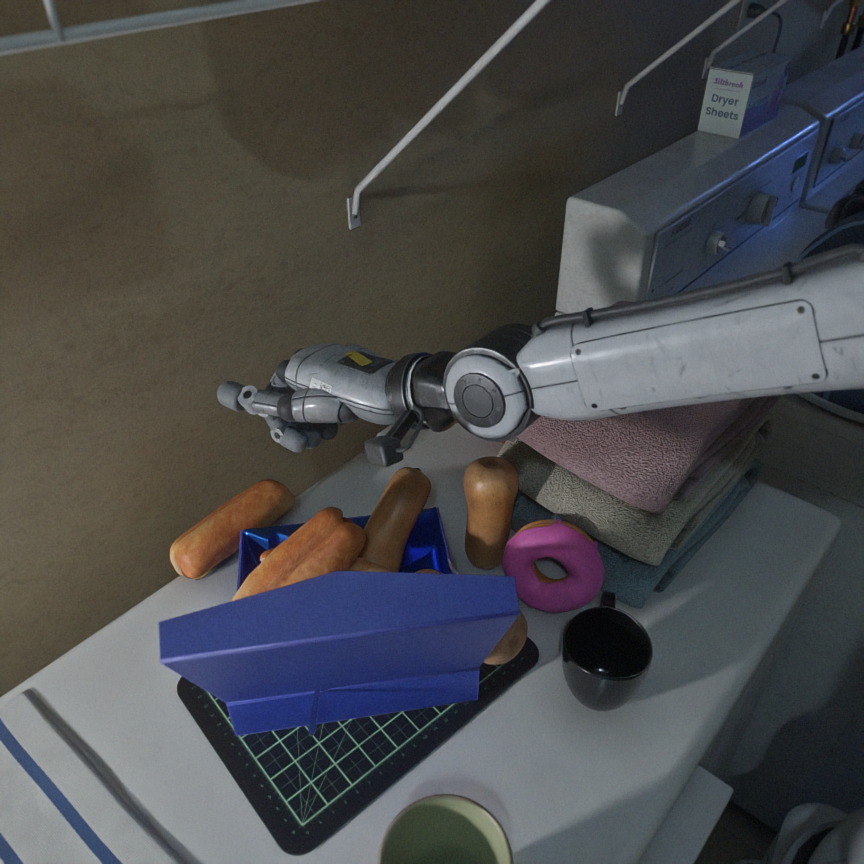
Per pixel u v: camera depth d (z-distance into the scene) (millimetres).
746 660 756
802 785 1309
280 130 810
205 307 827
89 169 672
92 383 759
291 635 471
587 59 1200
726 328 451
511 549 778
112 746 685
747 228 1317
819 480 1015
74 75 631
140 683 736
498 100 1071
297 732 692
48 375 720
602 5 1173
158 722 703
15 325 677
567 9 1109
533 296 1372
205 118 738
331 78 834
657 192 1089
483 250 1192
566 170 1286
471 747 683
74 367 737
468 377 559
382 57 877
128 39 653
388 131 932
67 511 797
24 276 666
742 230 1301
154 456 856
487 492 773
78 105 643
